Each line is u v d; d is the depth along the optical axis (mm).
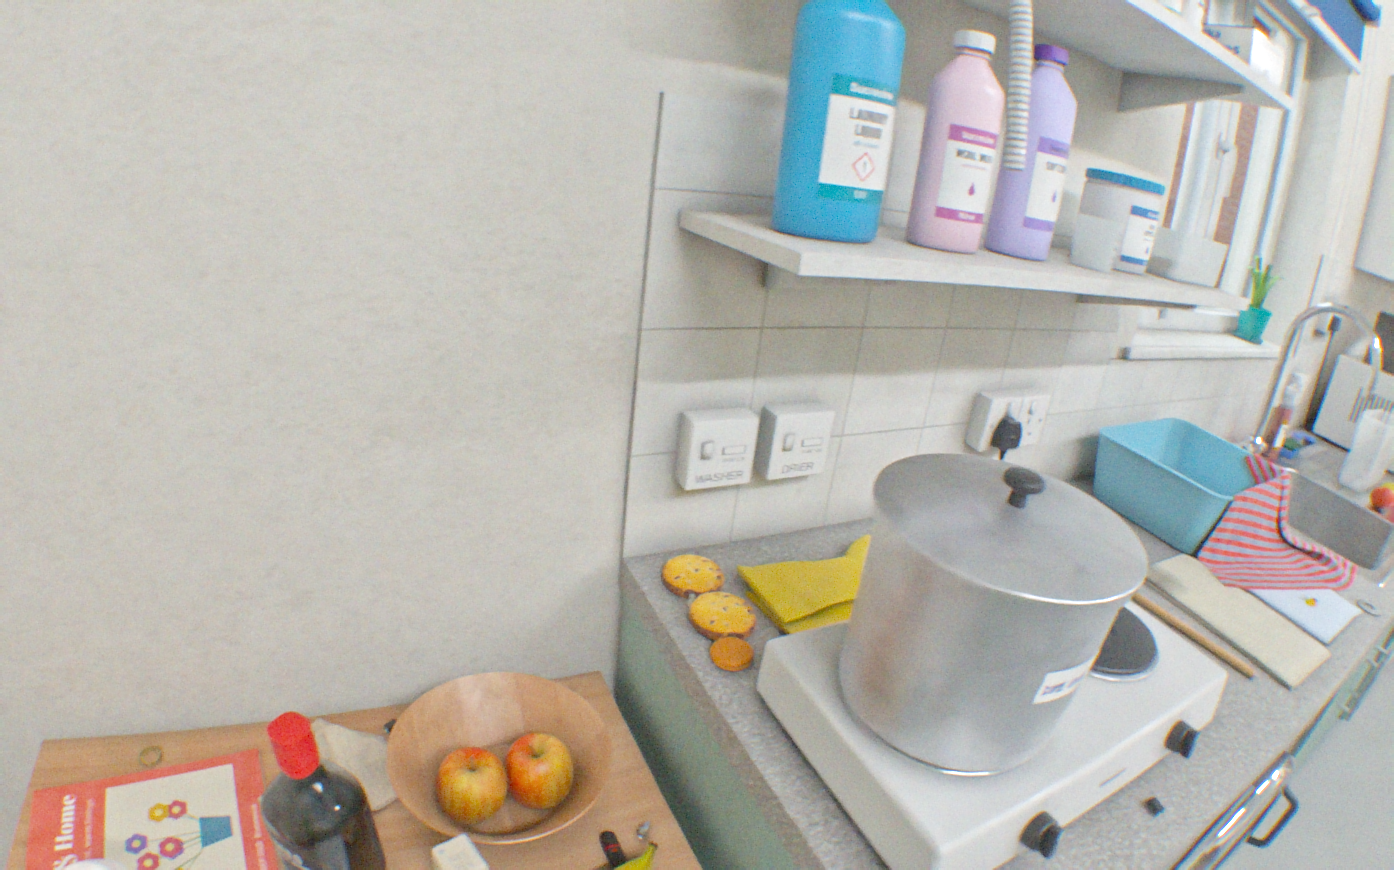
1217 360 1343
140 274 536
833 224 601
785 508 954
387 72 560
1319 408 1842
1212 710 624
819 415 862
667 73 661
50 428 544
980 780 496
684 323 778
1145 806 546
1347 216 1470
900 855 474
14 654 599
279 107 533
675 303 763
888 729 514
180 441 610
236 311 588
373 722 783
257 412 634
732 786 640
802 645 640
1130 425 1181
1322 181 1363
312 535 708
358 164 583
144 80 472
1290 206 1462
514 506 795
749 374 840
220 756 682
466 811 648
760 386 854
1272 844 1370
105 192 494
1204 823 523
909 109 785
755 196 747
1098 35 721
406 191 612
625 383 788
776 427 843
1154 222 797
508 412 746
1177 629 811
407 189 611
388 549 752
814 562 884
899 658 494
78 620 623
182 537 645
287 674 760
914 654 482
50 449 551
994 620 436
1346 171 1378
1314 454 1565
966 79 601
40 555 580
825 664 618
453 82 587
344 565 737
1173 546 1014
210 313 578
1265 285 1469
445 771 659
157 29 459
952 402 1007
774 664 634
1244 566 961
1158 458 1264
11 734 625
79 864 407
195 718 729
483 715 783
